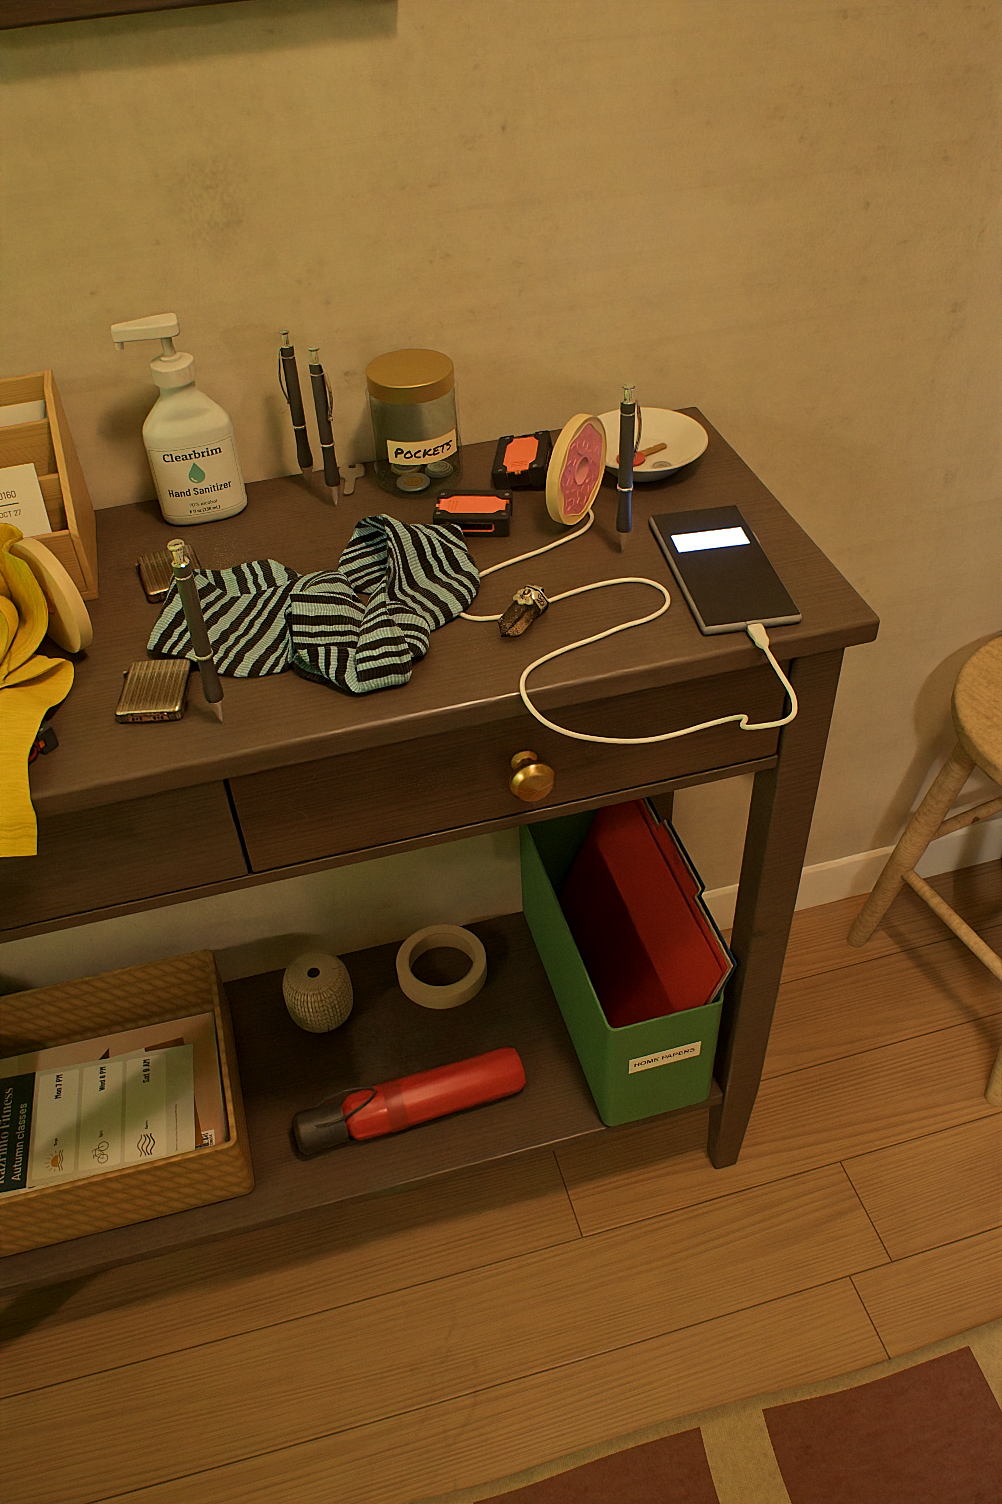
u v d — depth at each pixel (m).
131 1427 1.215
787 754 0.943
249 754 0.778
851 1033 1.530
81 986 1.309
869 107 0.971
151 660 0.835
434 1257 1.338
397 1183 1.224
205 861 0.855
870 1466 1.155
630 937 1.307
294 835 0.862
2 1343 1.281
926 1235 1.331
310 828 0.862
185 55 0.818
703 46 0.906
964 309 1.122
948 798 1.405
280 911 1.408
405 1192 1.396
